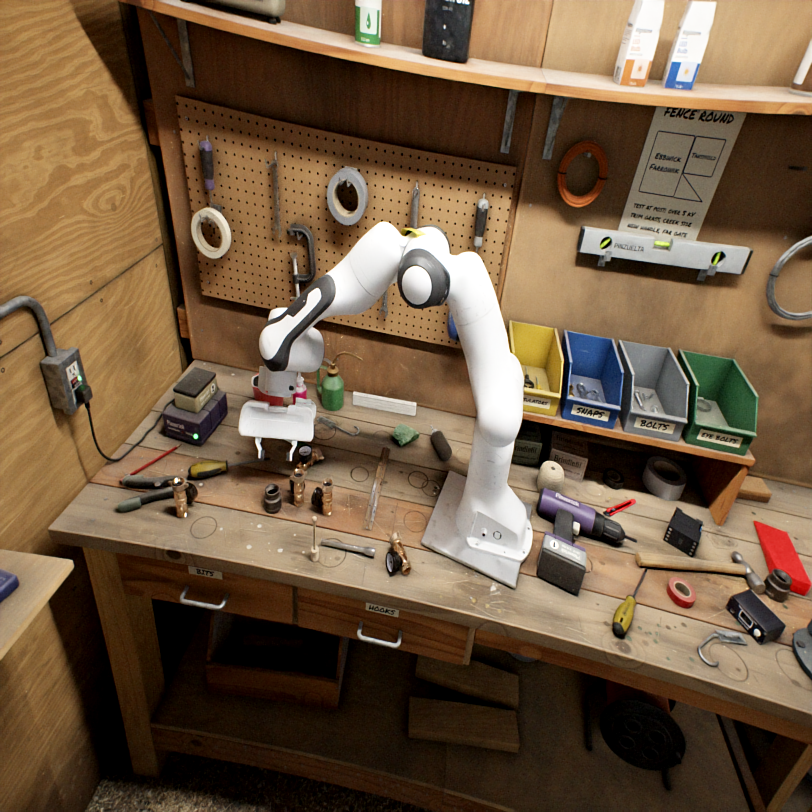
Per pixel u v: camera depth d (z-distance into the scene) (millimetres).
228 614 1871
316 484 1529
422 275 1093
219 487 1482
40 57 1254
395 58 1227
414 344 1756
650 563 1441
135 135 1571
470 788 1683
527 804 1676
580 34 1336
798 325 1568
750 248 1475
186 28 1456
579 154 1444
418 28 1374
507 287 1626
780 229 1468
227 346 1866
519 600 1323
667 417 1471
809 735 1318
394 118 1468
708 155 1410
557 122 1336
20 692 1430
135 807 1808
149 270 1691
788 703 1240
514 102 1299
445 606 1283
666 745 1675
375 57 1232
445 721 1769
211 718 1748
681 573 1457
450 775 1700
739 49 1318
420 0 1350
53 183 1307
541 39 1349
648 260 1505
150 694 1703
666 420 1486
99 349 1511
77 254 1396
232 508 1435
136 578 1415
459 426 1806
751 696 1243
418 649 1391
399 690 1864
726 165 1417
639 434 1515
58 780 1636
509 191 1484
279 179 1564
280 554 1341
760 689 1252
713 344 1620
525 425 1715
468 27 1251
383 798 1871
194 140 1556
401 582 1318
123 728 1922
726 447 1495
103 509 1393
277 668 1822
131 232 1589
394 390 1846
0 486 1267
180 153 1601
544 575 1367
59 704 1577
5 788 1447
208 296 1792
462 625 1327
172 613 2135
